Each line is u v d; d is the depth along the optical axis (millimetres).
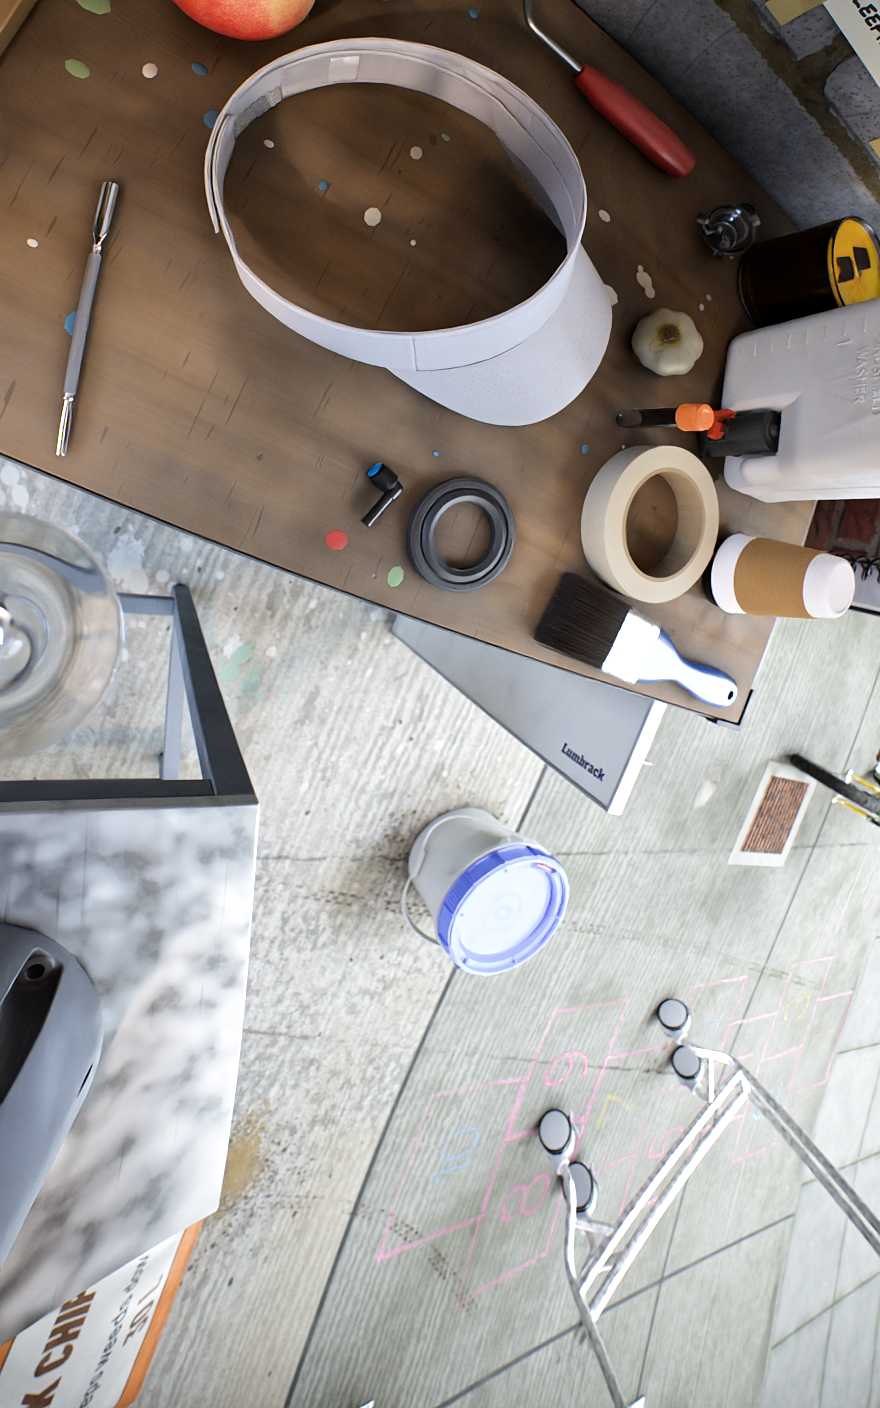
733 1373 2338
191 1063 421
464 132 368
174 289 299
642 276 443
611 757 648
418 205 358
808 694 2145
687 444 477
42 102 259
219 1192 440
